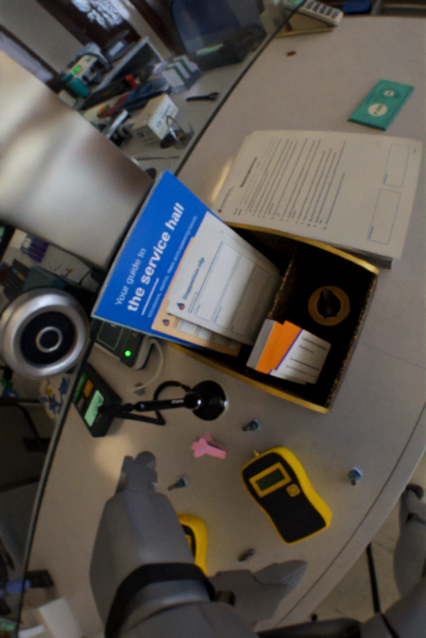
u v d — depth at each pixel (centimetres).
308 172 37.8
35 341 21.2
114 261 22.7
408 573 31.6
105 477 44.3
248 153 44.2
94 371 50.1
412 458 25.8
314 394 32.5
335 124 41.4
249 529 31.5
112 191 20.3
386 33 41.5
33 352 21.3
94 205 19.5
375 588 54.3
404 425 27.3
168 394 42.5
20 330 19.3
